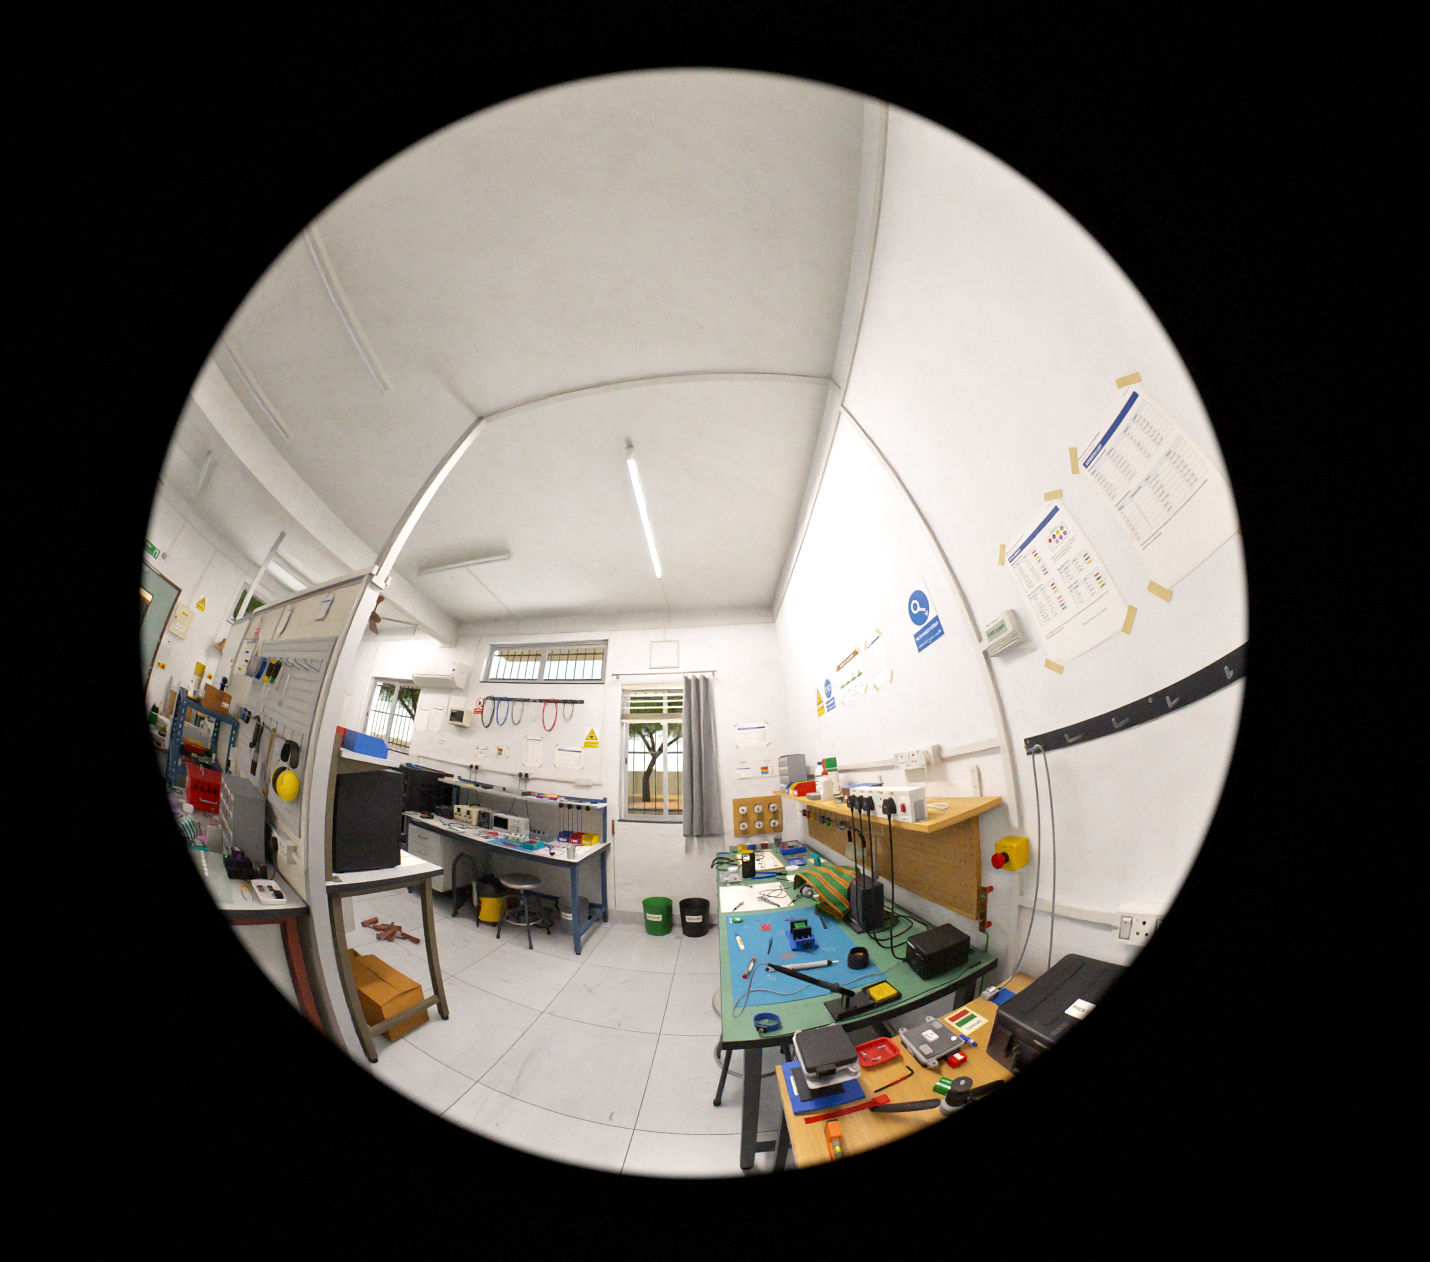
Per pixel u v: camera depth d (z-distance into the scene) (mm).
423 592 2715
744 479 1826
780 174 350
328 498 1351
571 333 974
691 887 2041
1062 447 270
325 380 650
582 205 454
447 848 1642
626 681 2949
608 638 3177
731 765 2531
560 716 2808
